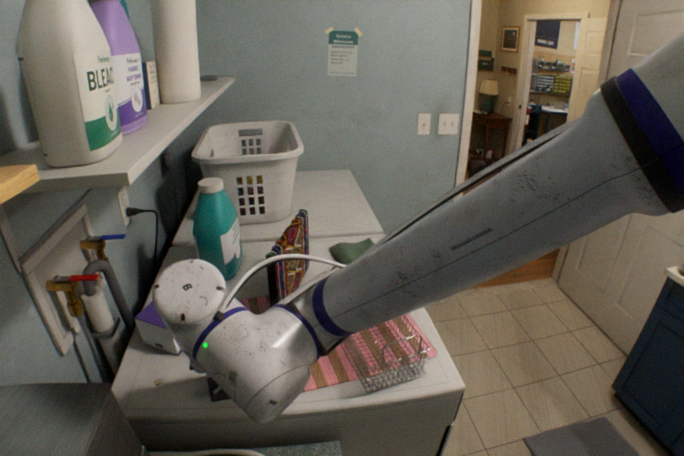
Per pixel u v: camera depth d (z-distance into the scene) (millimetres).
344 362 791
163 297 460
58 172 452
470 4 1737
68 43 410
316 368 774
